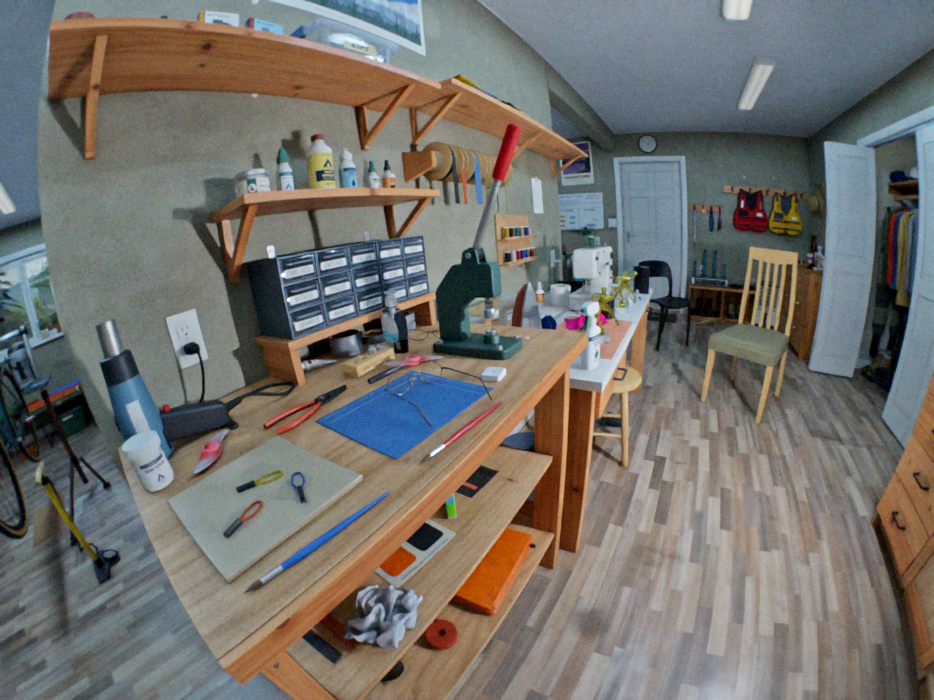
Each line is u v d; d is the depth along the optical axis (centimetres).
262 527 32.7
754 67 143.8
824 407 177.9
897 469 76.2
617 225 437.0
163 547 29.1
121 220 46.4
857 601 62.0
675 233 405.3
